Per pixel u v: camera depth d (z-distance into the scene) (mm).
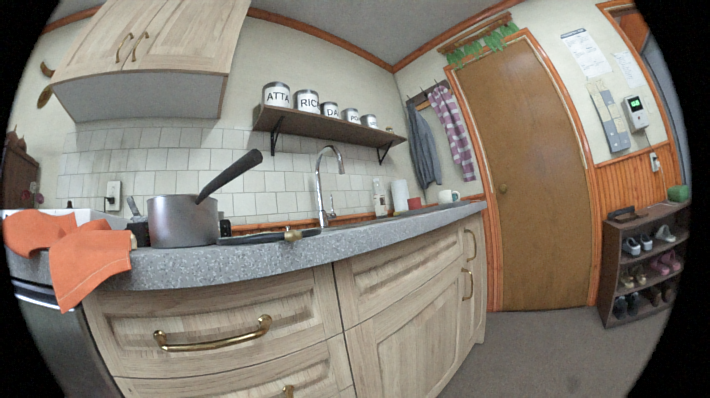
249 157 207
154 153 545
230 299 210
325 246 273
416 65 1612
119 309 103
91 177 325
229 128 776
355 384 283
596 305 401
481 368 603
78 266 57
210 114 693
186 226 245
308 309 281
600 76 345
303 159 994
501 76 1015
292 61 1066
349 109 1072
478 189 1280
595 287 453
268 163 873
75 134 243
